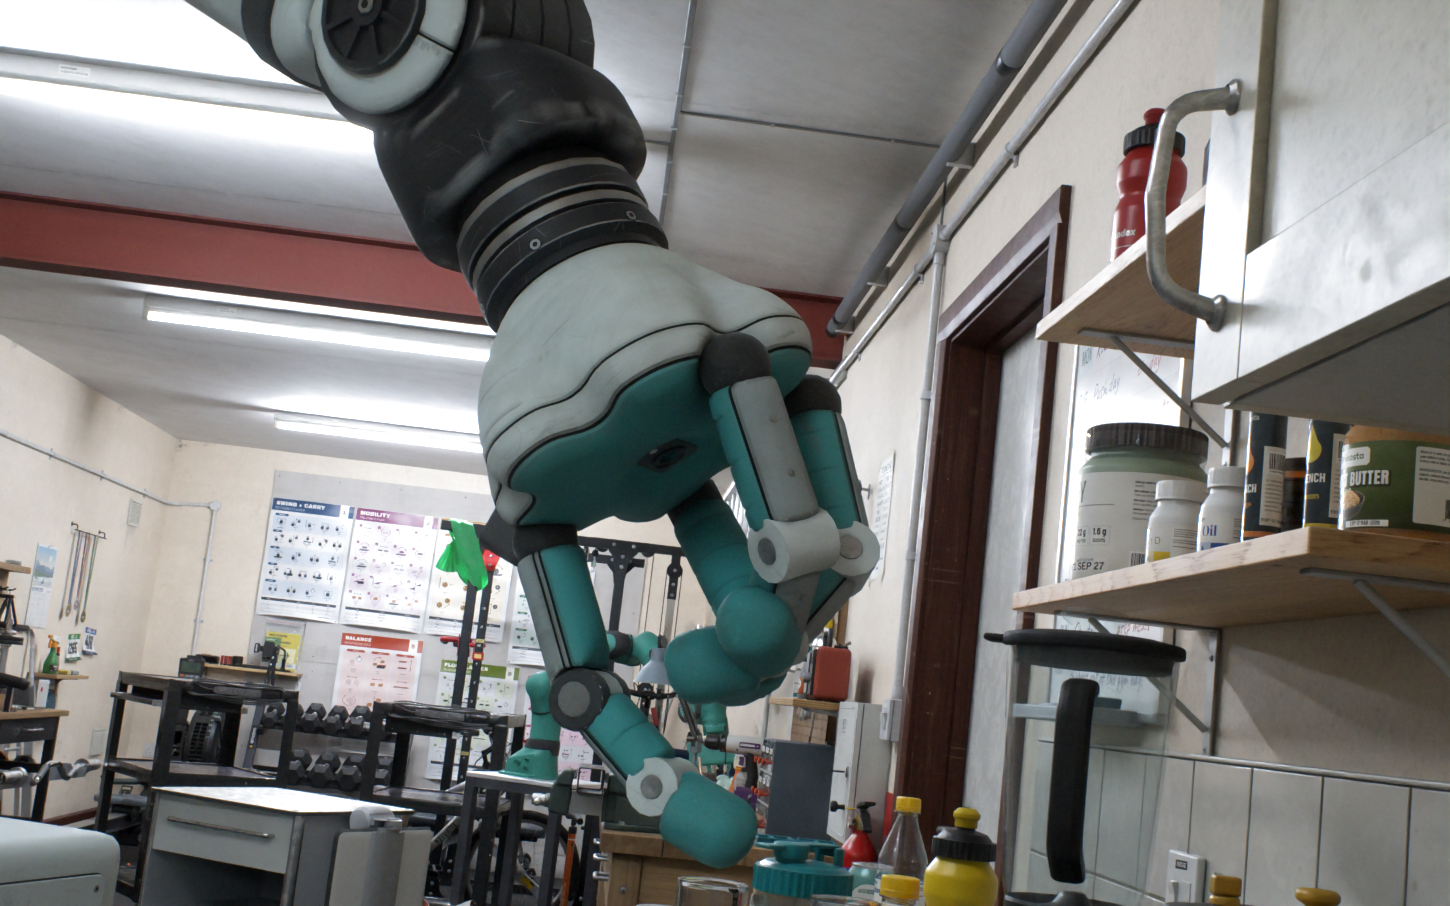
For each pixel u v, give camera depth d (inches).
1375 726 52.51
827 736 167.98
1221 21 38.25
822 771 155.17
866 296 185.70
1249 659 63.37
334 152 164.45
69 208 195.97
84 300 252.13
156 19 134.37
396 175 19.59
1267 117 35.31
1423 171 27.22
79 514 344.19
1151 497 63.45
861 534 18.09
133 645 395.67
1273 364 32.81
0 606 303.83
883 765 135.89
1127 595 56.41
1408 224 27.53
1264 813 59.37
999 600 122.63
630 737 17.87
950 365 131.58
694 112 141.96
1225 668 65.68
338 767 392.70
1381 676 52.52
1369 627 53.75
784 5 118.32
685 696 17.30
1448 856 46.51
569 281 17.87
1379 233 28.58
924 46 122.76
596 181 18.76
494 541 21.58
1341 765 54.54
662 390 16.92
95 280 236.88
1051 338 70.10
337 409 333.98
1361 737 53.37
